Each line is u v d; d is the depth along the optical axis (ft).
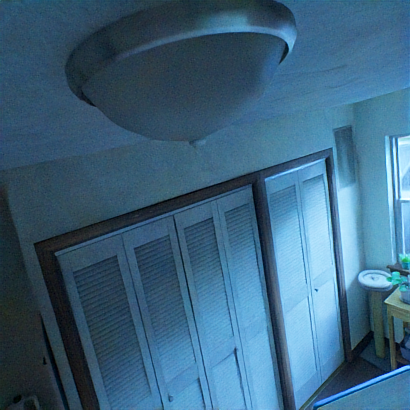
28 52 0.834
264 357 7.295
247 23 0.825
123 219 4.893
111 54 0.820
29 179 4.130
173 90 0.920
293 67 1.866
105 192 4.748
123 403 5.223
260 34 0.915
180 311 5.806
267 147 6.800
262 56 0.984
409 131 7.594
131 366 5.286
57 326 4.442
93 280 4.851
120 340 5.171
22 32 0.725
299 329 8.031
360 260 9.528
